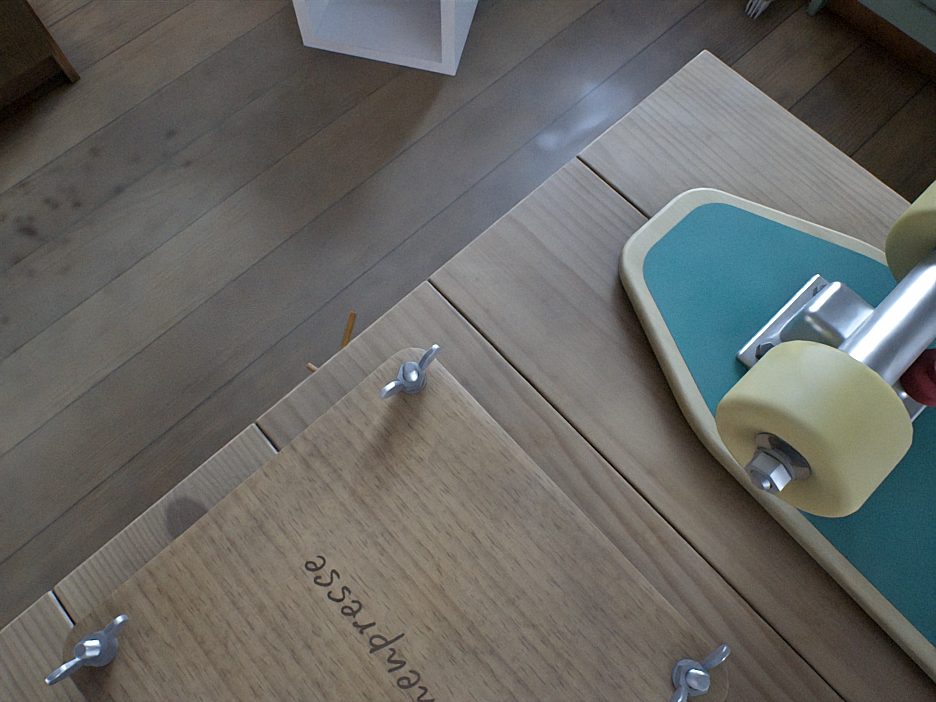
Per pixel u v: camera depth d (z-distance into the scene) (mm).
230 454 316
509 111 1317
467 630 260
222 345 1151
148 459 1083
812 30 1384
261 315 1170
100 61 1364
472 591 265
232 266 1203
